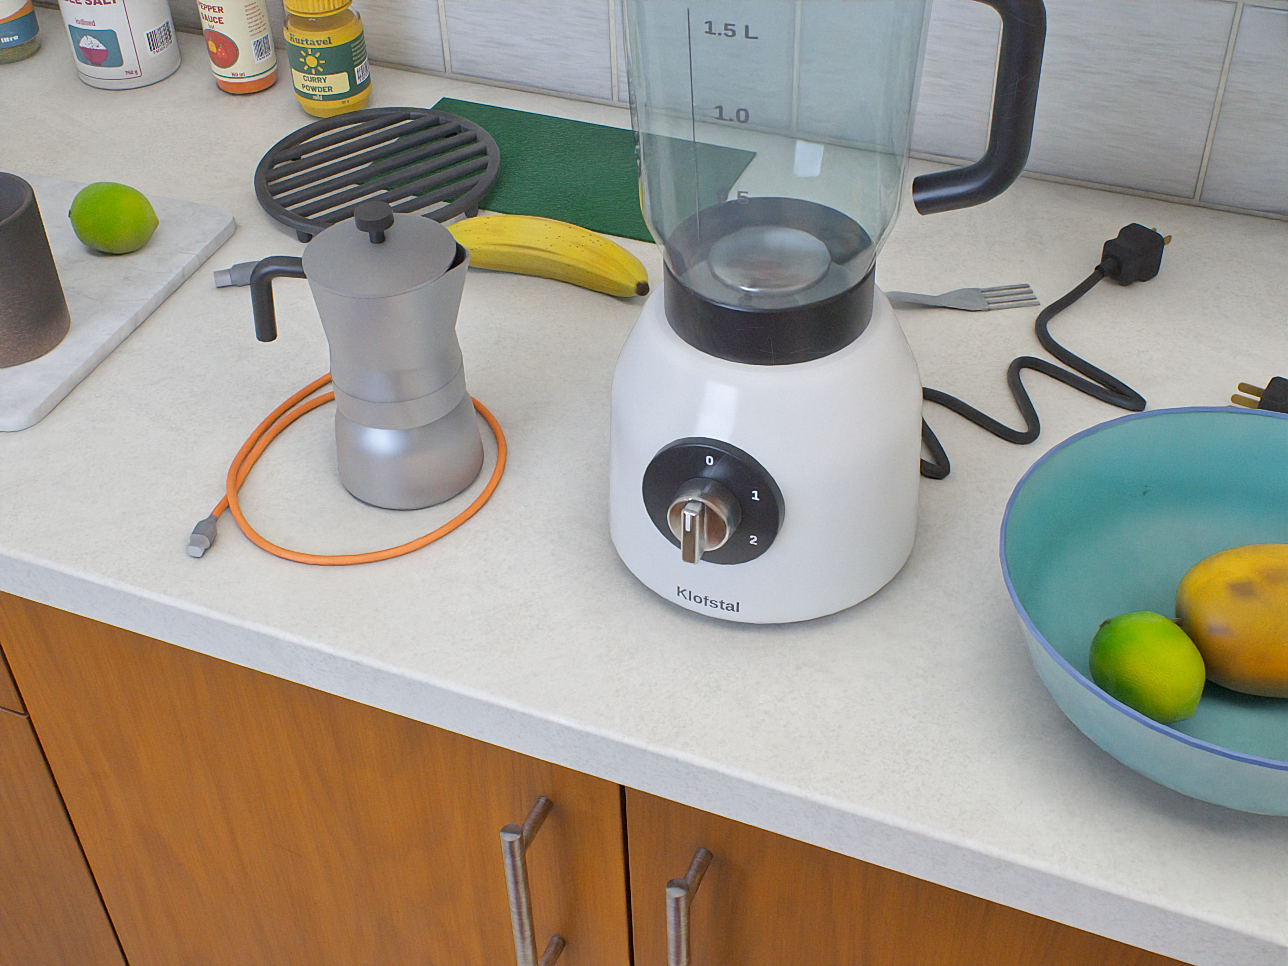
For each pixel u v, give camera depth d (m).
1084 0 1.095
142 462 0.959
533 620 0.849
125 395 1.011
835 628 0.839
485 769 0.884
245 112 1.299
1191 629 0.763
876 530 0.813
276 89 1.328
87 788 1.081
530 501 0.923
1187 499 0.852
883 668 0.816
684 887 0.812
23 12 1.360
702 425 0.772
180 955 1.185
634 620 0.847
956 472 0.932
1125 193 1.169
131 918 1.179
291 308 1.081
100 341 1.037
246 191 1.202
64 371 1.013
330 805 0.972
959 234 1.129
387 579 0.876
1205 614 0.756
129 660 0.960
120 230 1.094
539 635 0.840
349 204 1.183
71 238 1.135
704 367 0.767
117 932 1.204
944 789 0.756
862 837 0.759
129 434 0.980
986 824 0.740
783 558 0.800
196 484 0.942
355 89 1.270
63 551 0.900
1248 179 1.126
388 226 0.839
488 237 1.084
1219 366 1.003
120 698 0.992
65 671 0.998
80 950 1.251
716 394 0.765
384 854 0.982
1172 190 1.153
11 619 0.985
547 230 1.082
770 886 0.846
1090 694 0.695
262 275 0.862
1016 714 0.790
